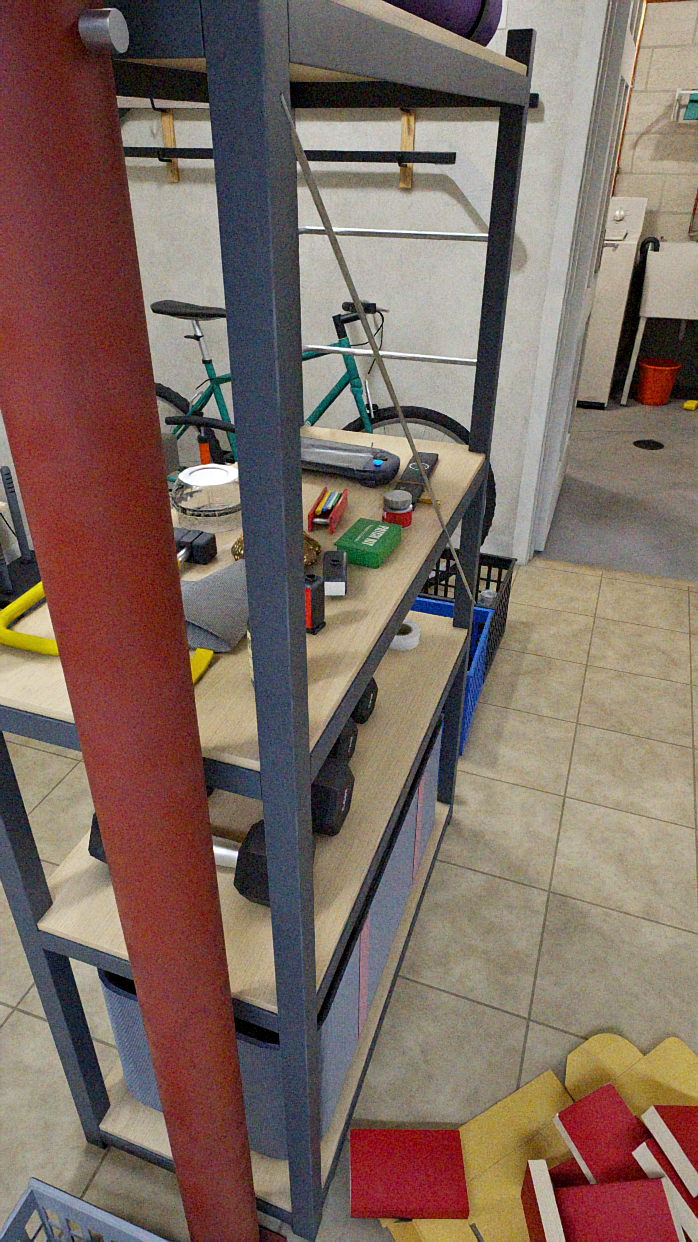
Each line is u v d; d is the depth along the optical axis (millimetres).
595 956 1568
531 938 1601
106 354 425
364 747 1259
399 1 710
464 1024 1446
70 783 1976
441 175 2440
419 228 2536
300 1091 955
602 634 2582
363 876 1041
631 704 2263
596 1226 1114
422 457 1315
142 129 2681
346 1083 1289
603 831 1848
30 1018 1455
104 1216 1024
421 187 2475
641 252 4695
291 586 585
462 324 2638
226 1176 913
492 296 1238
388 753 1247
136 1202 1210
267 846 740
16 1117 1312
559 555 3072
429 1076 1367
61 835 1830
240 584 875
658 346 5102
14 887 945
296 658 624
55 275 396
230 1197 941
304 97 1218
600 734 2148
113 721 546
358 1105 1327
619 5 2200
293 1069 934
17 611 882
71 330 410
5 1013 1463
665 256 4296
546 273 2475
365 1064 1327
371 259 2634
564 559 3042
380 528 1043
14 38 346
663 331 5050
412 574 988
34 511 472
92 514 464
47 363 416
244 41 409
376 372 2822
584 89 2205
